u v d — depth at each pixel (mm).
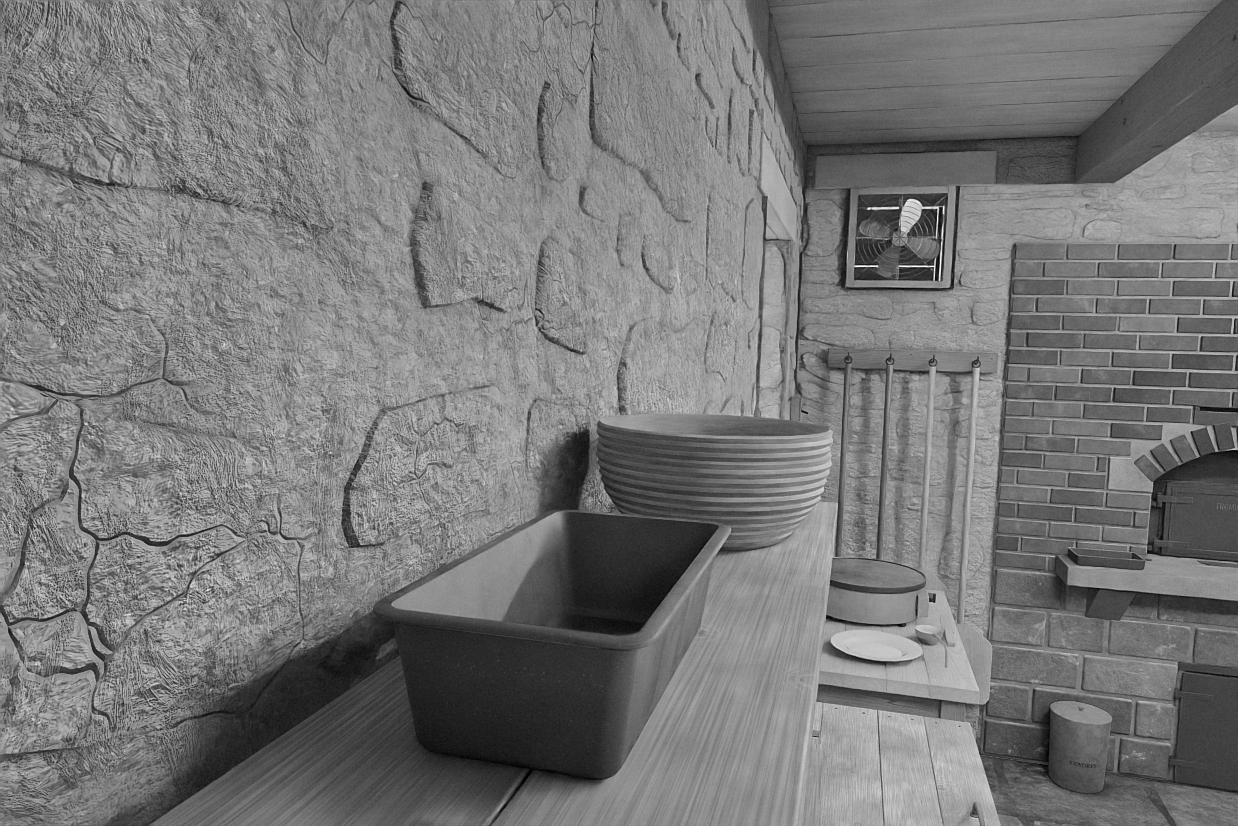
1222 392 3569
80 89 308
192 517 372
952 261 3834
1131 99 2939
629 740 382
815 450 787
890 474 3968
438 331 587
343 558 489
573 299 849
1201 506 3756
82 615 321
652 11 1114
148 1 331
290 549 444
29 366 301
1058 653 3818
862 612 2881
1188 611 3661
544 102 745
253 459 405
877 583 2910
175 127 351
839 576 2986
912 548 3961
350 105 480
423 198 558
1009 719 3899
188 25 352
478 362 653
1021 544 3825
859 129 3669
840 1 2317
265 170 404
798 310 4077
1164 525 3800
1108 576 3544
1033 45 2607
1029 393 3769
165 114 345
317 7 447
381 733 414
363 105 492
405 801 354
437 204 563
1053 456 3761
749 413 2352
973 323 3830
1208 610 3640
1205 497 3749
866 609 2877
